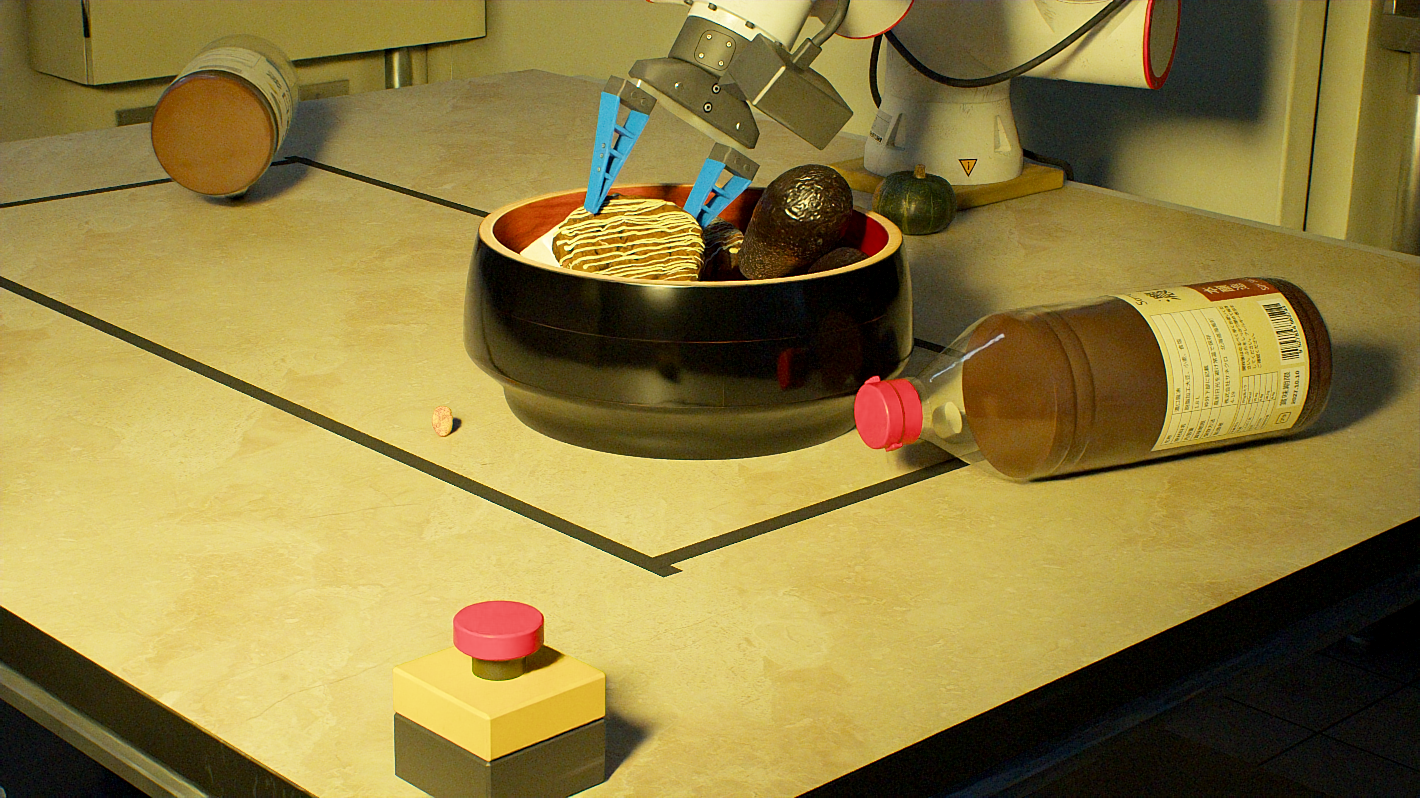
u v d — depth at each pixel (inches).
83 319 68.37
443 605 48.97
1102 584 50.84
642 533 53.13
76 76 135.50
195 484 55.52
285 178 86.35
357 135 93.90
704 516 54.23
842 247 62.08
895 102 85.42
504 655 40.04
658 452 57.76
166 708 44.21
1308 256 78.58
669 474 56.89
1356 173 110.46
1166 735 87.05
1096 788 82.91
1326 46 109.82
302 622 47.98
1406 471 58.25
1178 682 50.19
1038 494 56.11
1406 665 115.58
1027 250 78.54
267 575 50.31
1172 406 56.25
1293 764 105.08
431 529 53.08
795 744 43.19
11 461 56.76
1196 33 111.34
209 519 53.38
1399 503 56.06
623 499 55.18
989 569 51.52
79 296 70.71
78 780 81.83
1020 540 53.22
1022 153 86.52
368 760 42.21
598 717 41.05
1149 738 86.78
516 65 152.71
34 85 139.77
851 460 58.14
